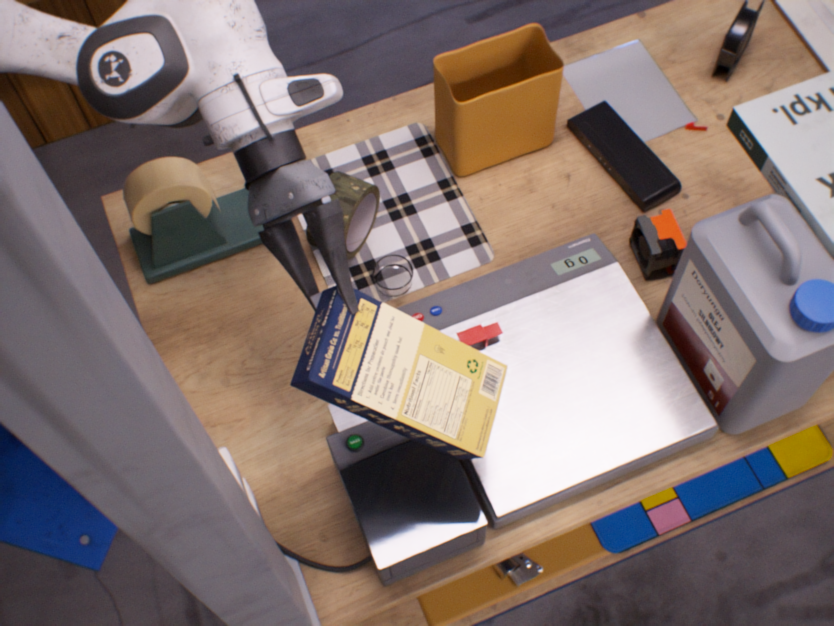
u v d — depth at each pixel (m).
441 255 1.348
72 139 2.541
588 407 1.190
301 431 1.235
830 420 1.852
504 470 1.156
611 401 1.193
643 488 1.187
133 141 2.532
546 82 1.296
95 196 2.453
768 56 1.502
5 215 0.359
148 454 0.574
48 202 0.421
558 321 1.247
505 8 2.712
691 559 1.984
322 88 0.893
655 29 1.534
